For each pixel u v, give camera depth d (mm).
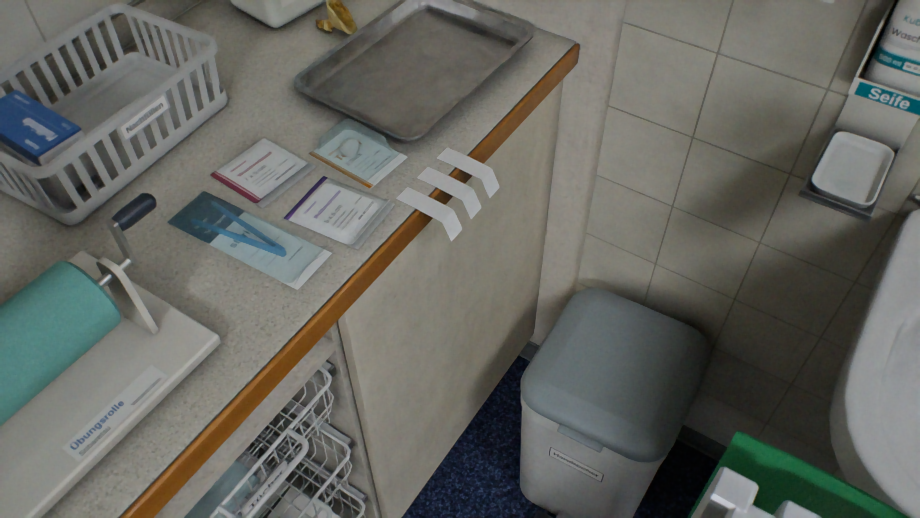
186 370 769
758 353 1387
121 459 724
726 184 1177
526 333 1720
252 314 834
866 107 968
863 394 821
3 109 923
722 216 1223
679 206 1261
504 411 1764
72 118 1050
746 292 1303
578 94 1236
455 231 944
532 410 1315
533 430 1371
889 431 932
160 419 751
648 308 1417
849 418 803
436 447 1497
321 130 1035
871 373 838
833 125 1014
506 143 1138
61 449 707
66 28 1077
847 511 296
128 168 954
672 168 1216
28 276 871
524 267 1488
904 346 945
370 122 1006
